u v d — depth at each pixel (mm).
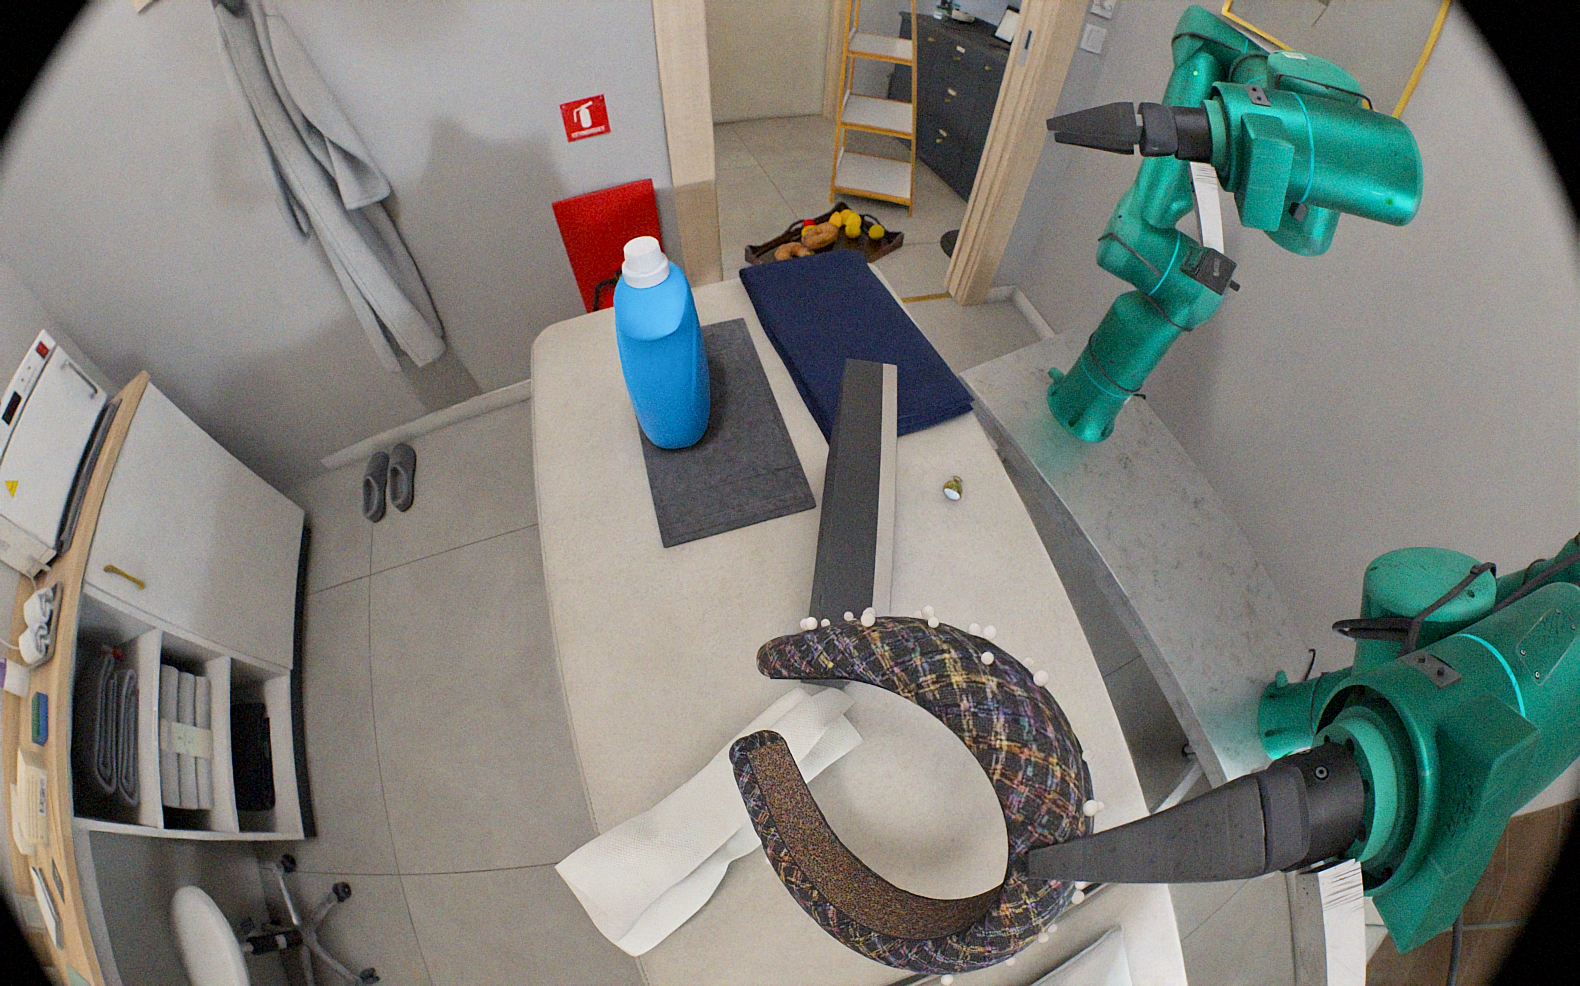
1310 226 260
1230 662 659
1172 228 515
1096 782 519
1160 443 861
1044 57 877
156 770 442
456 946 836
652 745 550
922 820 511
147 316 594
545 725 1123
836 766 541
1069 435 859
